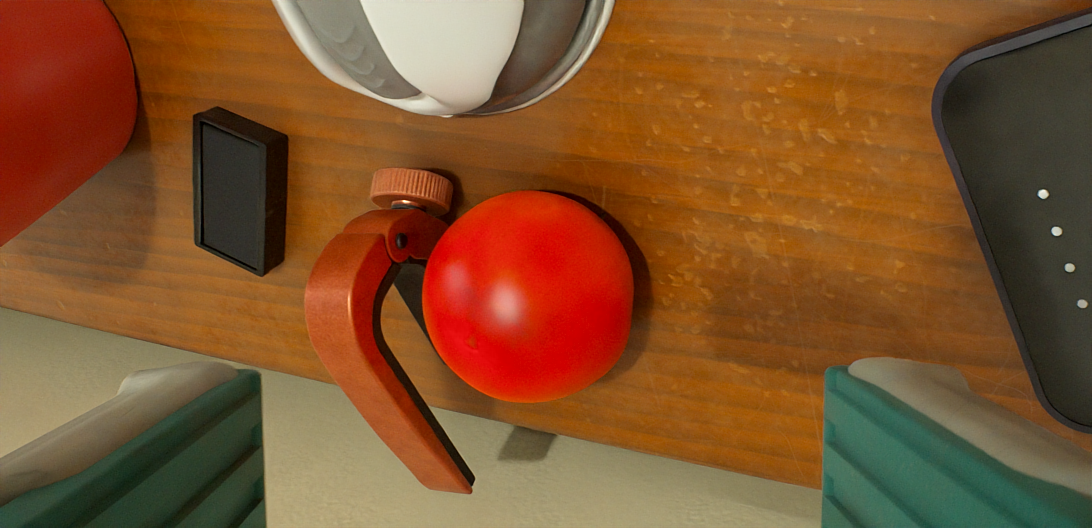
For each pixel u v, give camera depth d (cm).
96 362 50.2
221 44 36.4
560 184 32.4
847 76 27.1
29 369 50.2
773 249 30.0
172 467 9.2
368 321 30.6
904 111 26.8
